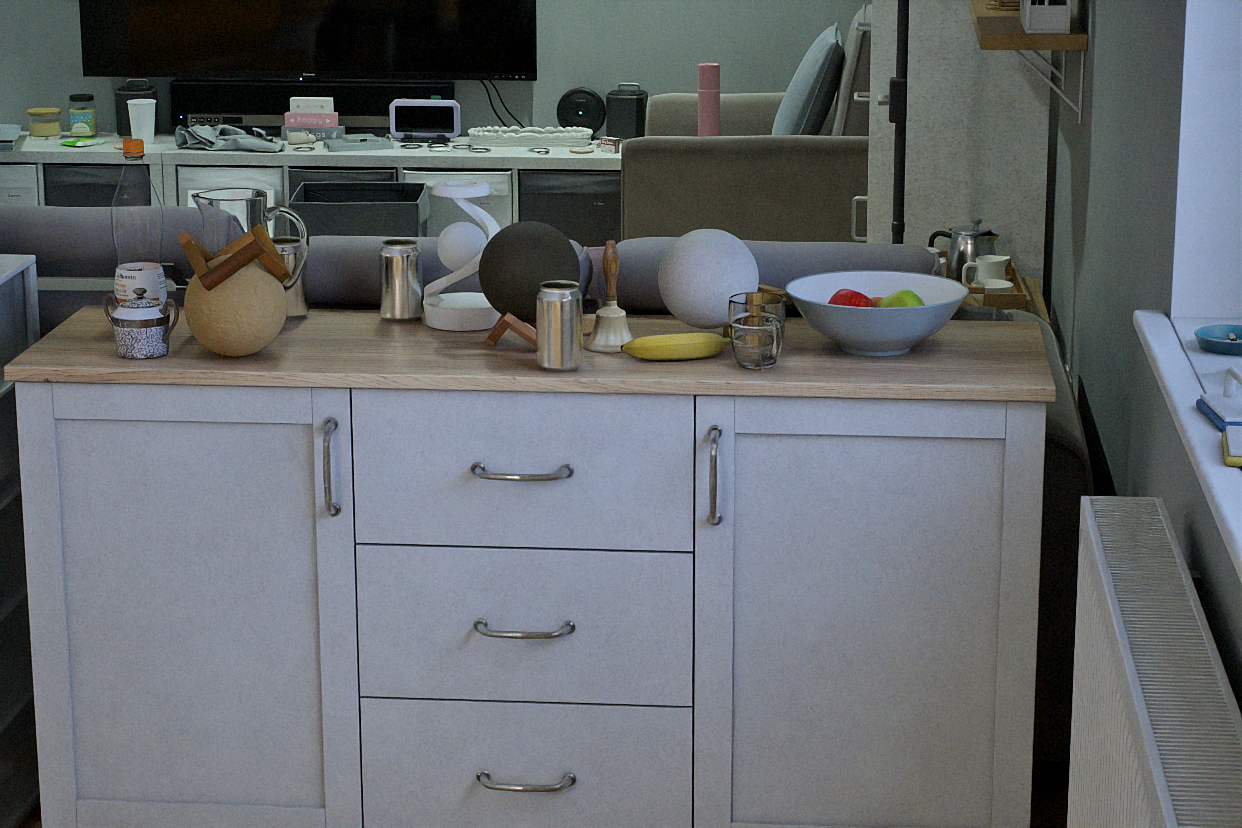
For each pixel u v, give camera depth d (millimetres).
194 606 3987
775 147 7211
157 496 3948
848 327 3888
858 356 3946
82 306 4371
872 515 3856
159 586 3984
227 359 3938
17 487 4237
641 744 3968
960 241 5698
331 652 3977
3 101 8687
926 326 3897
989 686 3905
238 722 4027
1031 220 5889
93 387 3907
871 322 3868
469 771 4004
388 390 3867
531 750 3987
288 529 3943
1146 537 3226
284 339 4062
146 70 8546
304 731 4021
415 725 3994
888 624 3895
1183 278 3609
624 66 8475
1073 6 5465
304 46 8481
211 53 8514
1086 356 4969
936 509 3845
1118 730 2861
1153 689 2727
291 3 8451
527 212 8208
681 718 3952
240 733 4031
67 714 4040
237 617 3985
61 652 4016
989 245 5698
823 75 7446
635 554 3895
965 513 3843
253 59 8507
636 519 3882
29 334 4287
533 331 3962
